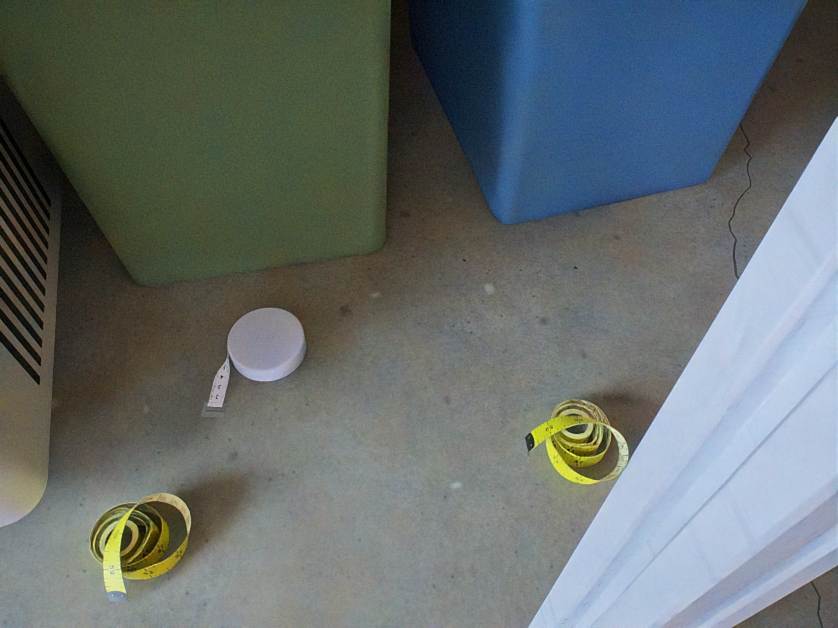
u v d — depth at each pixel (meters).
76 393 0.634
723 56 0.630
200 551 0.555
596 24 0.560
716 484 0.167
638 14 0.563
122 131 0.539
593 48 0.579
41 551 0.554
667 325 0.681
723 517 0.148
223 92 0.528
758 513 0.135
